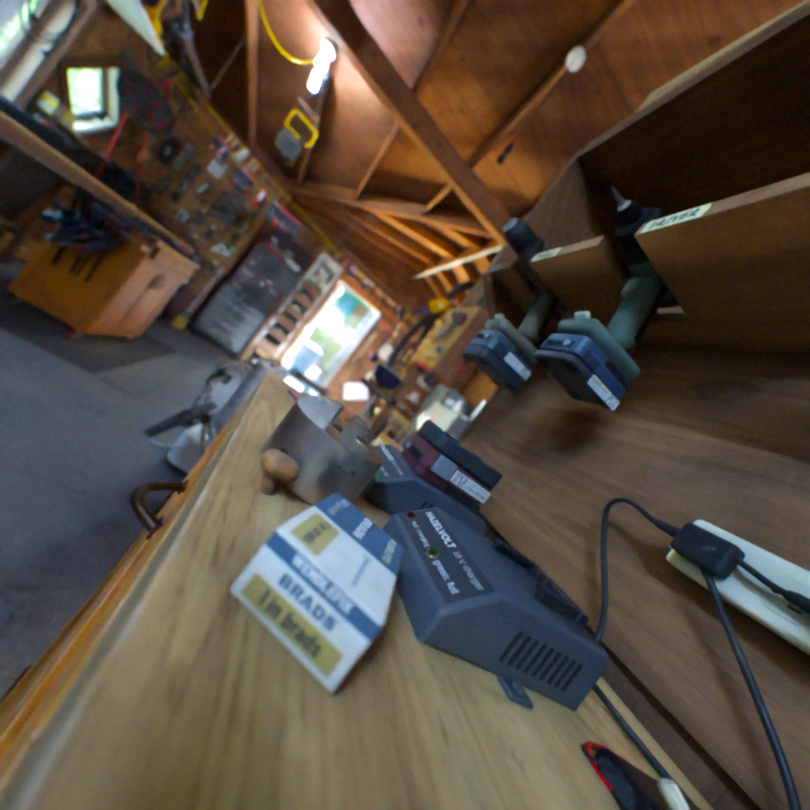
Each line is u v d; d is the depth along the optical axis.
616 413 0.527
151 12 2.193
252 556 0.169
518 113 2.252
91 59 2.729
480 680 0.209
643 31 1.805
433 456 0.392
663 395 0.488
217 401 2.914
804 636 0.271
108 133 3.236
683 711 0.314
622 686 0.361
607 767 0.210
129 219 2.153
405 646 0.188
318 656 0.134
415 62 2.438
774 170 0.531
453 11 2.007
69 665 0.154
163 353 3.076
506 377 0.605
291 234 3.522
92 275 2.172
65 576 0.986
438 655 0.202
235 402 1.743
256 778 0.098
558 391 0.651
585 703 0.286
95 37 2.683
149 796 0.083
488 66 2.232
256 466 0.258
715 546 0.315
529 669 0.231
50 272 2.133
